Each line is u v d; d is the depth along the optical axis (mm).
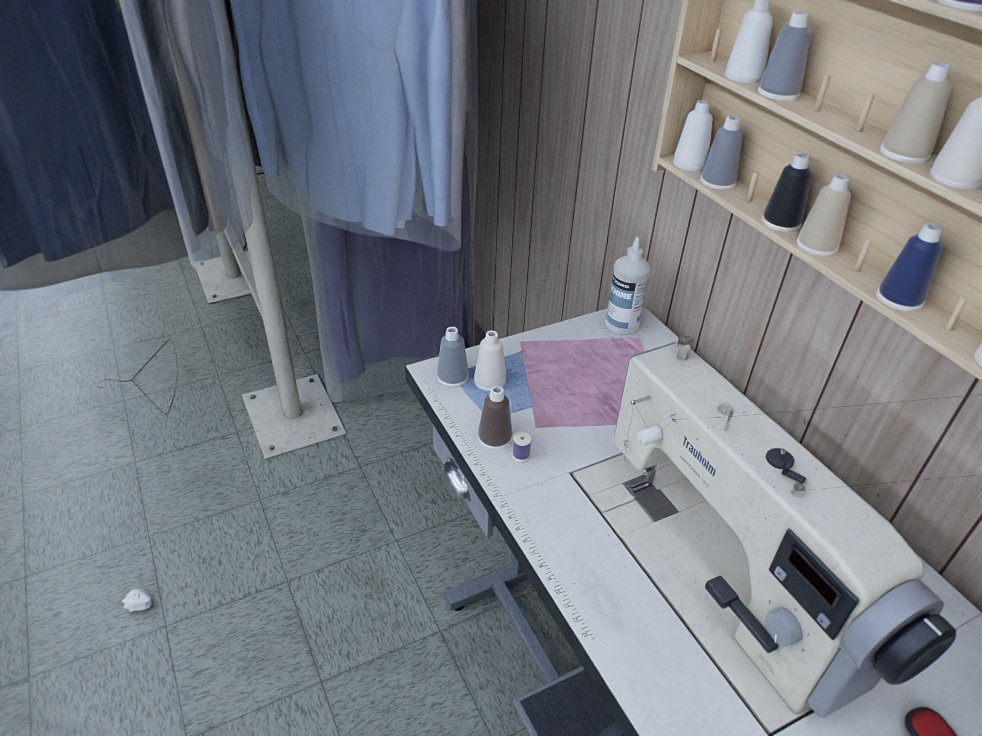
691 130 1288
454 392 1396
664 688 970
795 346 1304
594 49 1594
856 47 1030
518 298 2295
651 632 1031
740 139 1228
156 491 2166
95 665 1761
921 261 971
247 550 2020
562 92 1753
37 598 1891
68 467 2226
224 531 2066
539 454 1281
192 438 2331
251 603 1898
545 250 2048
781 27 1133
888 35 984
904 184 1022
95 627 1835
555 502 1202
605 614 1050
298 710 1695
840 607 809
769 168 1231
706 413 971
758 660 985
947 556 1139
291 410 2372
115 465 2237
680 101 1308
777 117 1187
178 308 2849
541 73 1814
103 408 2422
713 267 1442
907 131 930
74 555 1992
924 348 1077
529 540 1143
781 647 932
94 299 2877
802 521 838
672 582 1094
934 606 792
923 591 791
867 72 1025
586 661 1013
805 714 960
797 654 907
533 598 1933
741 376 1456
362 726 1672
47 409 2411
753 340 1397
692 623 1044
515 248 2217
